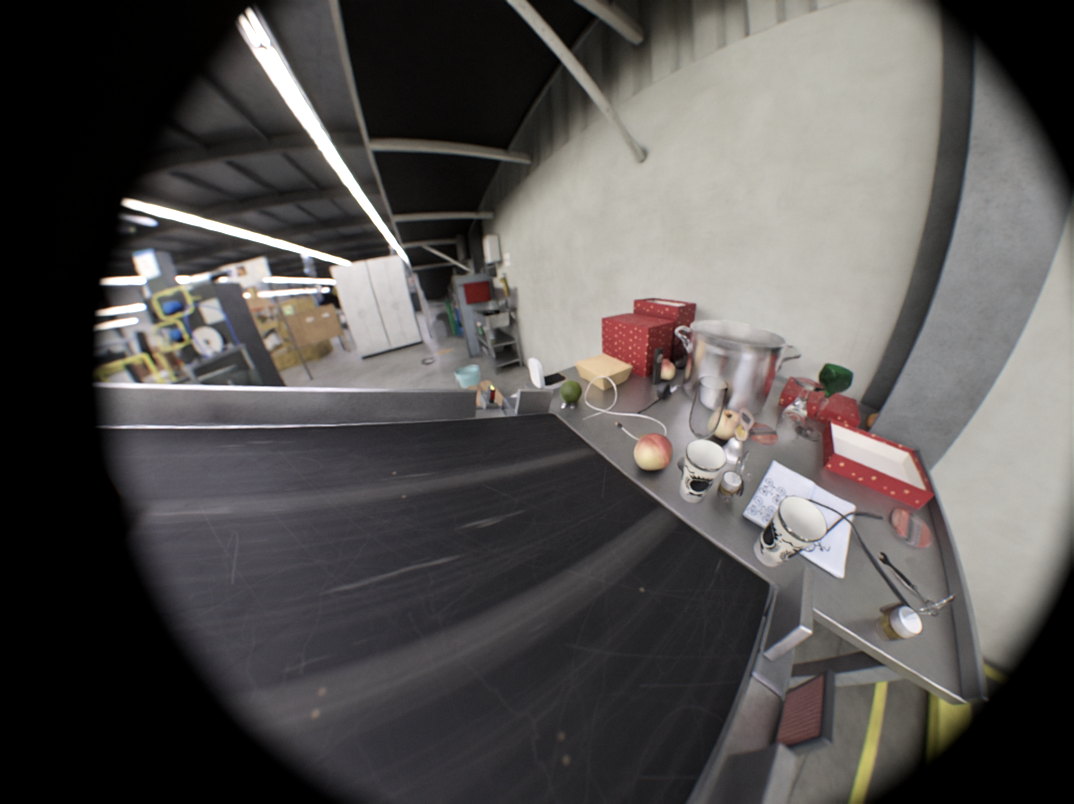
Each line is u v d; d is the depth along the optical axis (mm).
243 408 141
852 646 434
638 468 462
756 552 272
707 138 690
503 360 3209
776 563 241
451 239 3215
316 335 3900
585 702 80
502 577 154
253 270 1831
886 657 100
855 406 520
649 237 1112
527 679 87
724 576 194
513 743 51
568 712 73
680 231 969
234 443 117
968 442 316
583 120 1115
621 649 118
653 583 180
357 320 3670
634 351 850
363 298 3625
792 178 548
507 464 305
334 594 83
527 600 141
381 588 105
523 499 252
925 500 236
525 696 77
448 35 459
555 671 96
